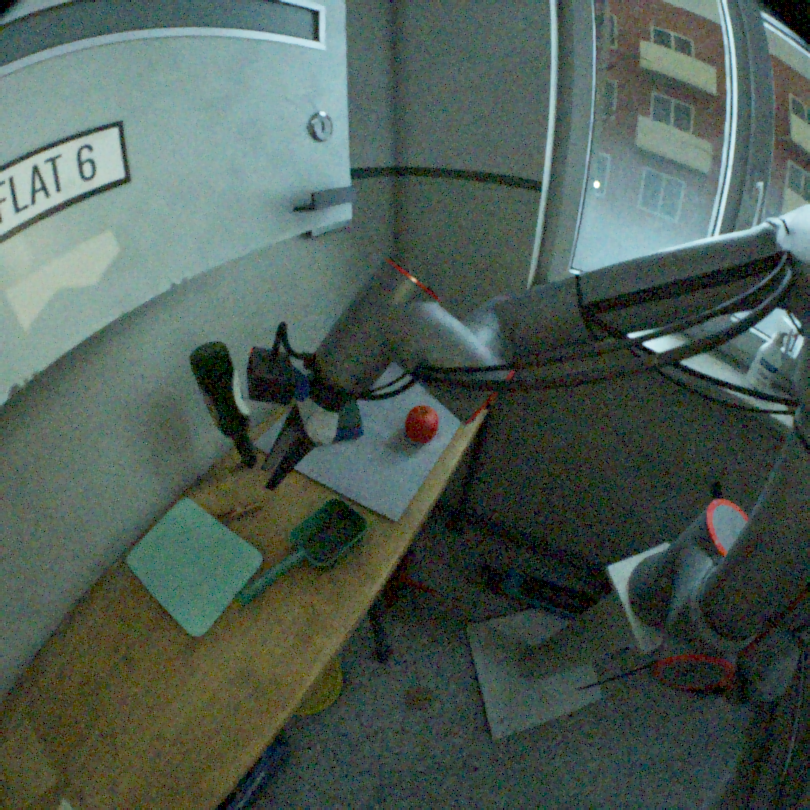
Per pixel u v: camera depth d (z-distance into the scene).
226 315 0.481
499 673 0.930
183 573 0.408
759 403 0.455
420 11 0.359
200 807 0.187
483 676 0.928
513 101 0.452
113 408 0.362
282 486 0.530
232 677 0.319
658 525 0.875
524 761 0.703
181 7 0.060
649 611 0.417
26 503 0.263
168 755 0.228
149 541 0.439
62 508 0.317
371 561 0.441
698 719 0.627
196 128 0.128
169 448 0.468
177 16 0.064
